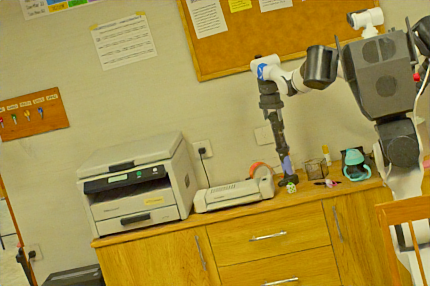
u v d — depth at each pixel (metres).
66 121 4.289
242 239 3.883
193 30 4.095
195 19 4.079
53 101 4.269
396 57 3.132
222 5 4.048
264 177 3.950
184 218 3.904
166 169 3.852
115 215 3.939
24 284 6.009
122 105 4.251
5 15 4.201
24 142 4.364
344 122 4.142
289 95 3.582
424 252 3.463
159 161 3.888
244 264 3.914
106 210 3.937
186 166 4.124
